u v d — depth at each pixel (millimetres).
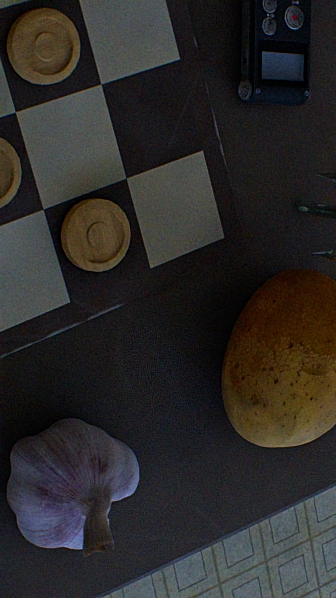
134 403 561
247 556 1539
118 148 535
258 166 582
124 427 560
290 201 596
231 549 1522
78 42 508
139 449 566
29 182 513
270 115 582
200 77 553
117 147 534
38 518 506
